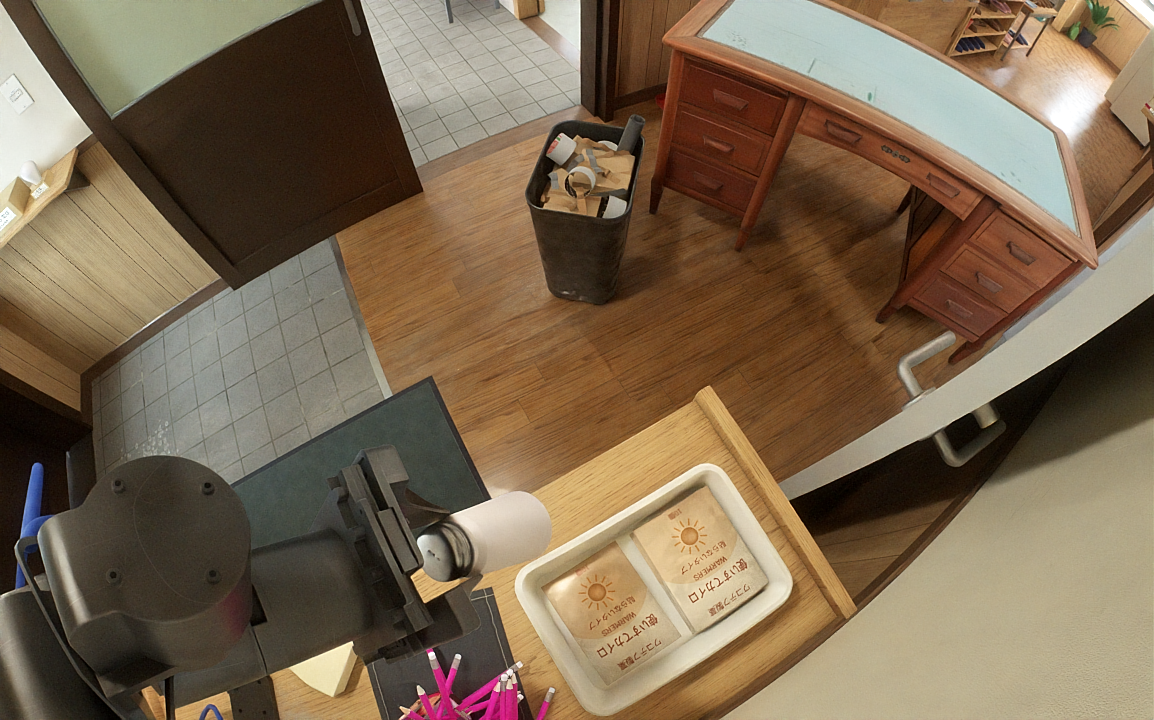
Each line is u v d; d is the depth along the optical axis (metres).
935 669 0.277
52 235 1.017
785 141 1.308
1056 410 0.535
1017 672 0.201
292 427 1.508
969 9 2.104
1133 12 2.875
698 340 1.669
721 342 1.667
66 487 1.318
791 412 1.564
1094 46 3.728
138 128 0.987
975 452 0.501
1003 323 1.331
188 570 0.102
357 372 1.599
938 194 1.144
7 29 0.485
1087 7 3.483
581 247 1.397
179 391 1.546
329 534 0.204
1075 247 0.947
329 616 0.177
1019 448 0.546
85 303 1.293
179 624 0.092
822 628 0.500
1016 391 0.815
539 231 1.375
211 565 0.108
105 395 1.523
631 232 1.857
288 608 0.165
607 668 0.478
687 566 0.510
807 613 0.509
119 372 1.572
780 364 1.637
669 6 1.773
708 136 1.425
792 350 1.660
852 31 1.305
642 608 0.506
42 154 0.818
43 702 0.072
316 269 1.779
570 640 0.497
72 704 0.081
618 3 1.588
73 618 0.071
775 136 1.307
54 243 1.041
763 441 1.523
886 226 1.927
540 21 2.564
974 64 2.769
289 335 1.655
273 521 1.366
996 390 0.360
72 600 0.073
